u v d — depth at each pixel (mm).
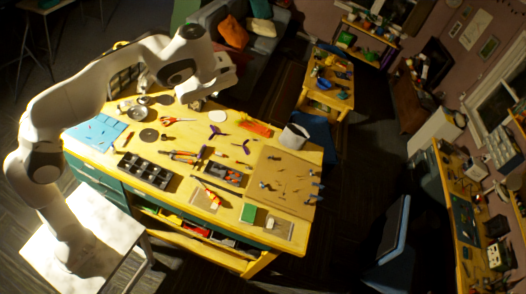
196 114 1477
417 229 2322
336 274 1951
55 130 499
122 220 1106
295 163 1413
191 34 584
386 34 3892
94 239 1000
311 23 4358
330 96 2693
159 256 1711
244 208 1159
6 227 1432
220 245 1428
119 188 1255
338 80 2969
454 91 2956
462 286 1284
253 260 1545
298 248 1123
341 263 1932
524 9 1829
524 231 1367
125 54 611
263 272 1835
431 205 2363
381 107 3779
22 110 2086
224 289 1686
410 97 3339
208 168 1269
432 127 2817
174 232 1701
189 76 651
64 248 858
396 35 3989
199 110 1476
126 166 1148
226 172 1282
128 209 1433
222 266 1790
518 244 1392
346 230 2245
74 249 874
